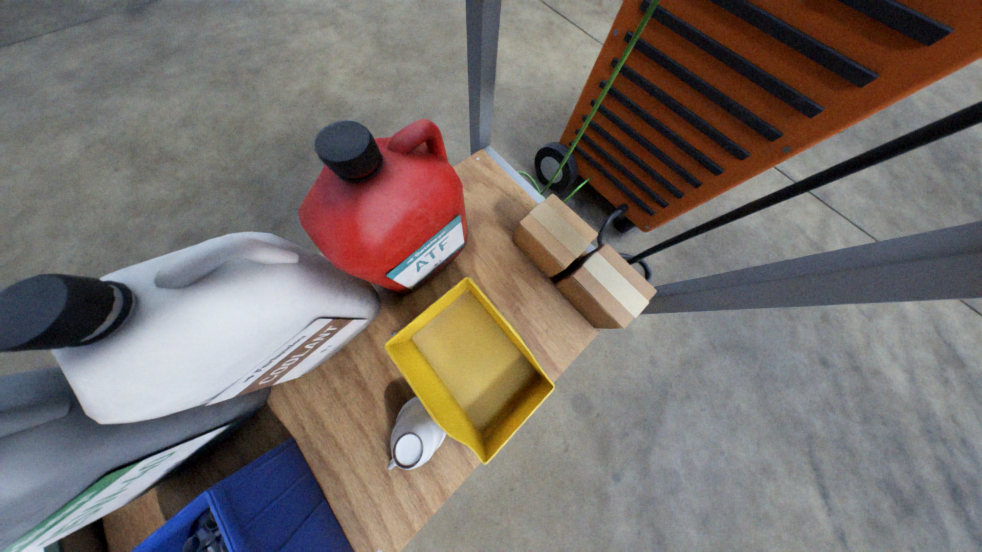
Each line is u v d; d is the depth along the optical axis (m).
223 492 0.246
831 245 0.748
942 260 0.156
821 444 0.563
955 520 0.528
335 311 0.288
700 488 0.521
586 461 0.526
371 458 0.349
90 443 0.195
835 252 0.217
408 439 0.300
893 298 0.185
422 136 0.231
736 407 0.579
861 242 0.758
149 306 0.166
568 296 0.430
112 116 0.754
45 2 0.908
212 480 0.331
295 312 0.228
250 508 0.257
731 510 0.511
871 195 0.825
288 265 0.232
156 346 0.168
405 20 0.995
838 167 0.205
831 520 0.516
